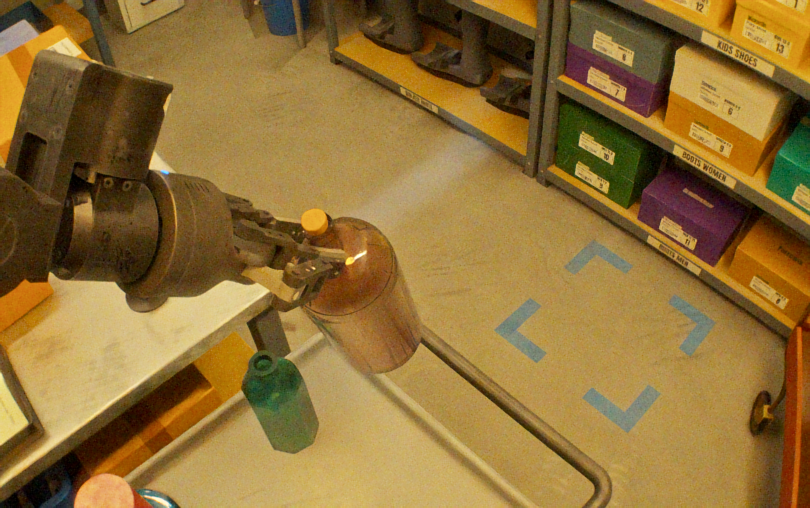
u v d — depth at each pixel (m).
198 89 2.762
